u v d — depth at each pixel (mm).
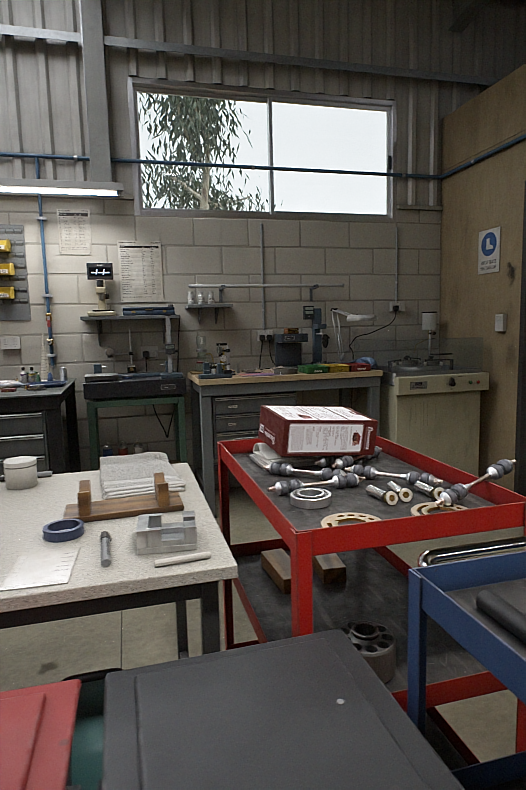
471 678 1039
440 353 3546
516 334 3484
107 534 1030
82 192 3299
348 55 3880
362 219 4058
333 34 3834
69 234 3529
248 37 3685
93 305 3627
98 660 1952
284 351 3886
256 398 3397
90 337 3645
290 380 3398
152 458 1589
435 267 4260
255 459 1540
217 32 3606
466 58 4121
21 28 3233
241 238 3832
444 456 3692
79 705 1040
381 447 1641
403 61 3993
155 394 3341
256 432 3398
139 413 3791
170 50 3465
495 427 3737
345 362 3969
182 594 934
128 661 1941
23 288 3488
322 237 3988
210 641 954
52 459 2743
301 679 742
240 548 1703
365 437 1467
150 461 1573
